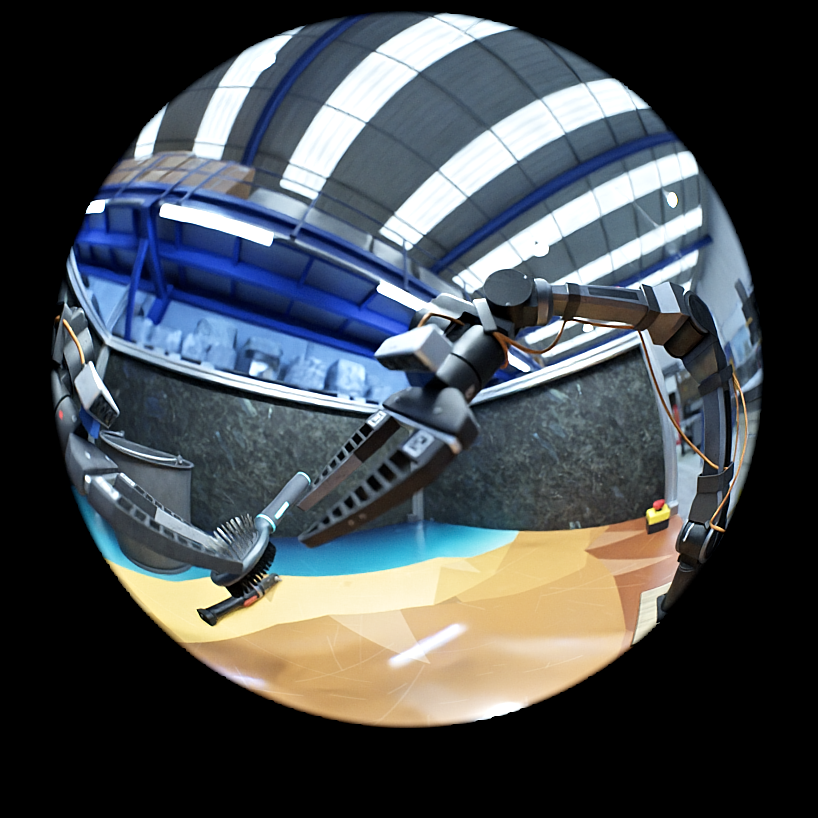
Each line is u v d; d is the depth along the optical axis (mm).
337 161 3239
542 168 3085
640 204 2620
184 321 2371
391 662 104
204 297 2636
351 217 4726
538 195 3535
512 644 107
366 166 3463
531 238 5163
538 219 4526
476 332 216
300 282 2839
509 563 396
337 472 186
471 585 329
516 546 491
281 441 729
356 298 3458
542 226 4696
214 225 1400
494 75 1103
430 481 131
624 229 3777
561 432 621
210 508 447
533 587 253
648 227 3166
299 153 2821
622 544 235
